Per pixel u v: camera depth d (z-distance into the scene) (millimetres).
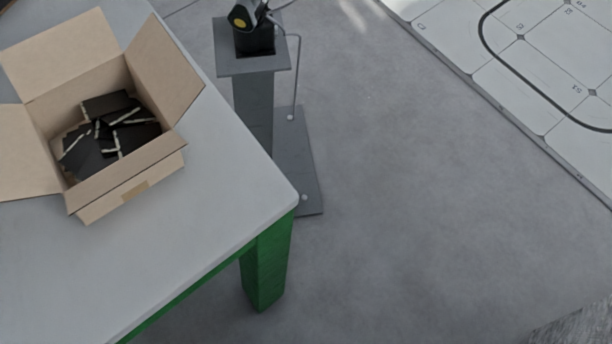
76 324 795
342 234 1595
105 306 810
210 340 1420
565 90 1909
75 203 724
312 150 1767
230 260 932
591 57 2001
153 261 851
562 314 1461
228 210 903
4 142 790
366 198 1665
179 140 786
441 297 1487
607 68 1969
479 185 1692
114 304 812
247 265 1197
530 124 1822
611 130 1808
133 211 901
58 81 900
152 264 848
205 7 2163
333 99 1891
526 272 1528
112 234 877
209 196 918
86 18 919
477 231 1601
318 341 1419
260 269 1108
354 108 1868
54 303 812
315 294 1491
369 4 2175
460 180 1702
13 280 833
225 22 1259
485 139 1793
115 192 869
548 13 2138
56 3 1198
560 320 1256
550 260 1549
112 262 850
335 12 2147
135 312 805
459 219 1624
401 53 2019
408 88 1920
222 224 888
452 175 1713
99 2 1200
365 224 1614
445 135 1802
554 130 1808
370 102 1883
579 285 1507
